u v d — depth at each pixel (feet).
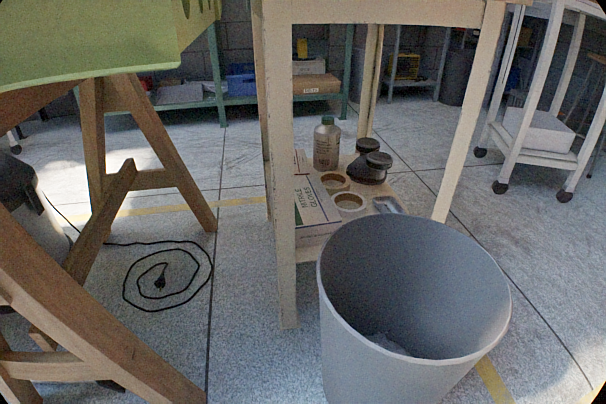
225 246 3.582
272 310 2.862
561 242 3.547
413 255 2.075
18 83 0.702
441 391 1.419
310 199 2.542
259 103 3.224
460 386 2.230
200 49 7.496
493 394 2.149
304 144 5.922
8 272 1.036
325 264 1.789
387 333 2.553
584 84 4.661
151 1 0.683
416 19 1.436
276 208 1.937
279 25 1.353
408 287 2.221
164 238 3.698
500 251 3.459
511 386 2.186
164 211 4.149
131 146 5.936
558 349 2.398
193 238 3.699
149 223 3.938
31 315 1.168
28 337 2.505
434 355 2.169
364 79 3.262
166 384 1.799
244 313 2.835
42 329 1.228
